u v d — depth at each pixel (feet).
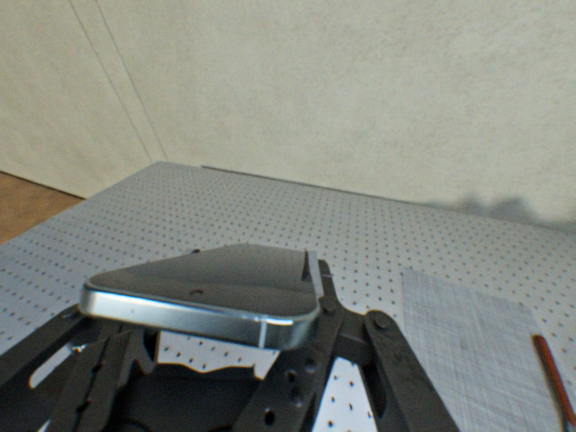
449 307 1.178
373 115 1.899
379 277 1.350
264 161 2.718
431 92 1.638
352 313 0.250
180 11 1.898
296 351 0.176
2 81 3.675
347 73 1.758
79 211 1.873
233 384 0.168
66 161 4.895
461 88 1.557
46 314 1.128
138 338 0.207
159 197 2.065
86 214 1.839
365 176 2.336
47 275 1.329
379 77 1.696
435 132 1.809
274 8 1.643
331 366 0.232
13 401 0.170
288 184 2.287
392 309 1.172
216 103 2.404
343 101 1.912
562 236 1.655
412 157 2.017
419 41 1.473
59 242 1.563
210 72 2.184
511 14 1.246
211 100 2.402
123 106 2.990
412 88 1.665
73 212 1.861
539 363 0.958
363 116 1.935
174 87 2.464
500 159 1.763
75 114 3.531
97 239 1.593
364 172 2.308
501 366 0.950
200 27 1.928
